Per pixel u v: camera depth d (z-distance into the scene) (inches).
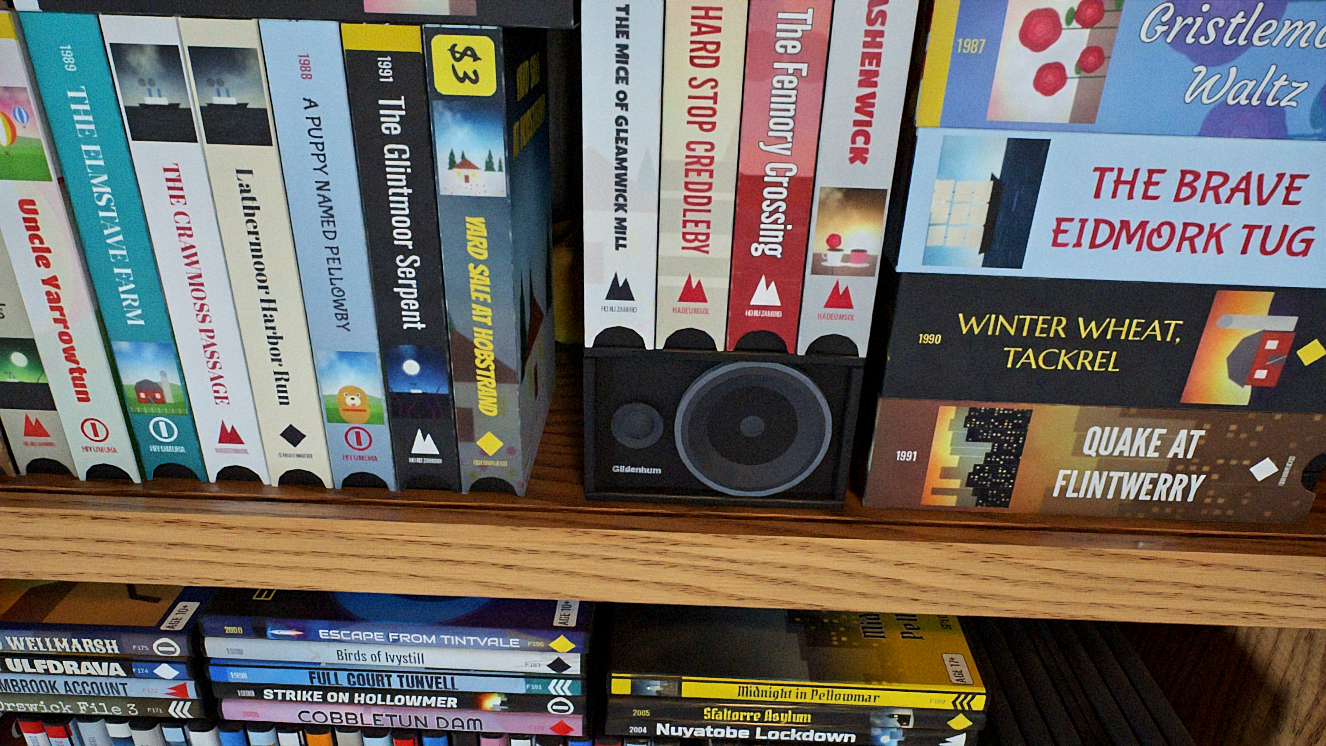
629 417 14.10
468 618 16.62
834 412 14.14
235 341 13.75
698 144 12.06
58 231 12.91
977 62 11.64
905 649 17.75
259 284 13.26
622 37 11.43
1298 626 14.41
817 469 14.62
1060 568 14.00
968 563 14.00
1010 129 12.03
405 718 17.41
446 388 13.96
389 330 13.53
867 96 11.69
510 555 14.14
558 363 19.54
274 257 13.06
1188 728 22.86
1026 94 11.80
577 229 19.72
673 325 13.27
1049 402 13.84
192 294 13.41
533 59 14.17
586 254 12.77
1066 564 13.96
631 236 12.63
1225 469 14.31
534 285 15.14
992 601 14.33
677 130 11.98
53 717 17.63
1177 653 23.46
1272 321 13.16
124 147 12.43
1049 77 11.70
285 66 11.83
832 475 14.67
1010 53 11.58
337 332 13.57
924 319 13.26
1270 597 14.16
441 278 13.15
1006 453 14.28
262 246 12.99
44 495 14.46
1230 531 14.52
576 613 16.83
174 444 14.62
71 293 13.34
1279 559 13.96
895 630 18.24
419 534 14.02
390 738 17.76
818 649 17.68
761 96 11.76
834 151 12.02
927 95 11.85
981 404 13.89
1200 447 14.14
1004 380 13.69
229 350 13.82
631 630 18.01
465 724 17.43
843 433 14.09
